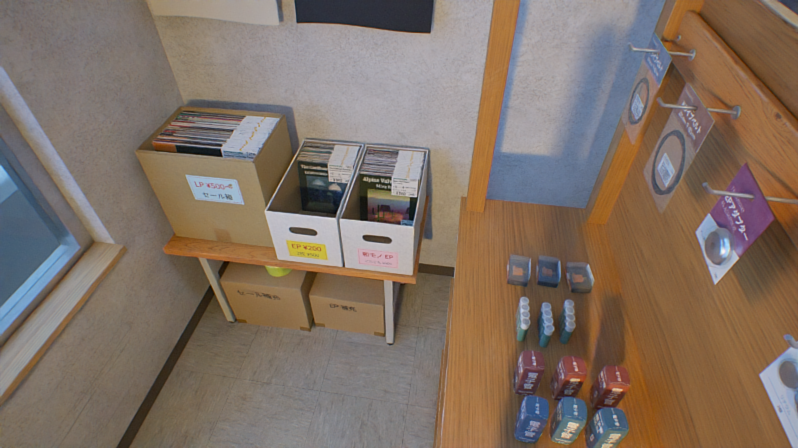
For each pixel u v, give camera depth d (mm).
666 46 705
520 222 976
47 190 1093
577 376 633
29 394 1034
